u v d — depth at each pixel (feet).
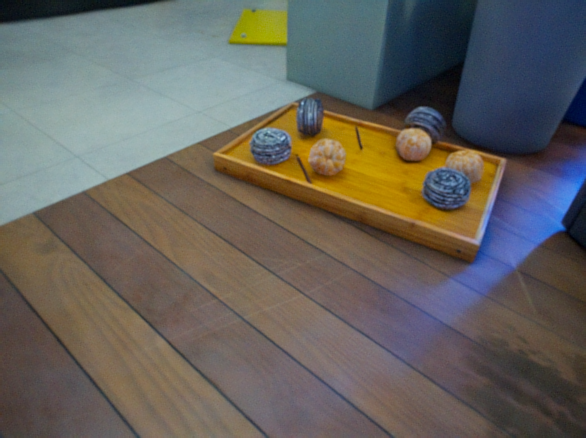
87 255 2.002
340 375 1.564
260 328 1.716
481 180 2.554
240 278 1.931
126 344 1.626
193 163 2.711
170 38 4.901
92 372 1.527
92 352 1.592
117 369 1.541
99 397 1.455
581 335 1.763
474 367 1.617
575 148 3.134
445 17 3.849
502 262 2.099
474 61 2.874
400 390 1.528
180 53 4.477
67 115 3.176
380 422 1.431
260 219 2.283
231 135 3.041
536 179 2.752
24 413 1.403
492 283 1.979
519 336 1.743
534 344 1.715
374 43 3.205
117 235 2.125
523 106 2.772
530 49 2.550
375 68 3.299
